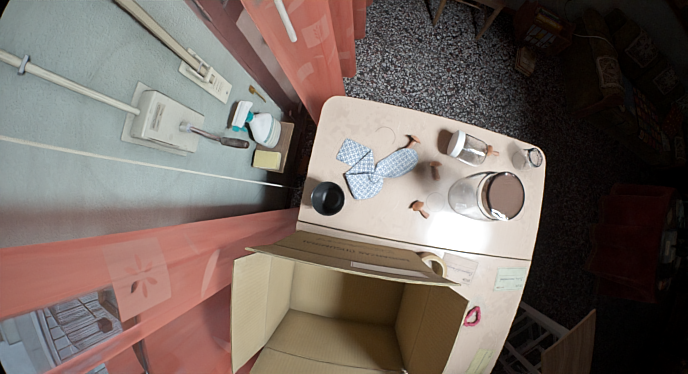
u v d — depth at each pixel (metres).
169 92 0.362
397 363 0.473
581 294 1.400
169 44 0.292
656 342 1.332
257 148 0.835
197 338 0.363
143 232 0.224
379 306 0.663
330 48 0.716
